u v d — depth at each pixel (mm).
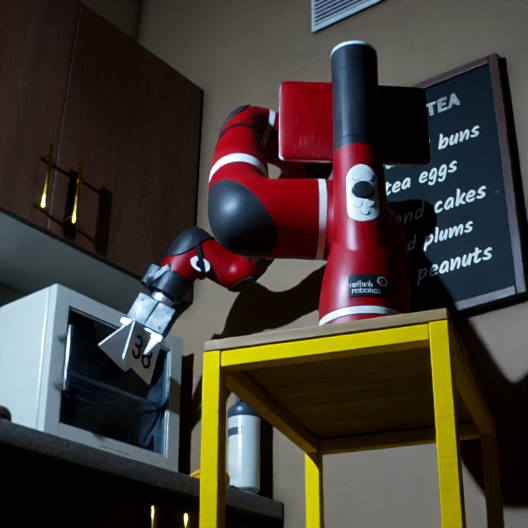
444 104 2223
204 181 2652
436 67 2309
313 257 1573
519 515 1809
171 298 2159
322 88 1625
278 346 1205
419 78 2328
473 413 1429
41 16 2260
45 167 2161
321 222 1527
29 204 2091
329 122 1596
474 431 1538
